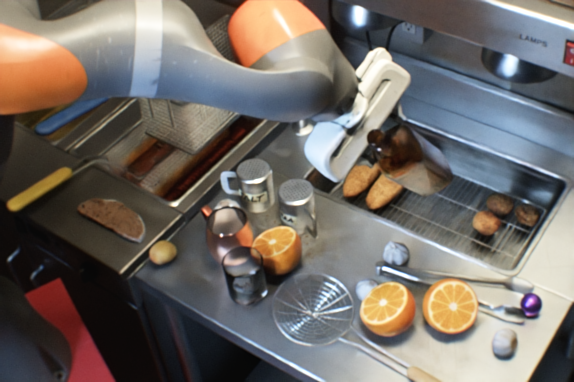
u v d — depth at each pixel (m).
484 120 1.944
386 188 1.881
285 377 2.206
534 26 1.305
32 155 1.961
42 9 2.289
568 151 1.847
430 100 2.010
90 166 1.920
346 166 1.286
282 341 1.526
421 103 2.020
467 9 1.365
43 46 0.980
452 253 1.660
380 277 1.627
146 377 2.002
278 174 1.864
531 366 1.446
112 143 2.081
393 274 1.608
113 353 2.043
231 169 1.891
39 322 1.457
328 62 1.118
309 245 1.701
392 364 1.458
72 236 1.754
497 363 1.458
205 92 1.080
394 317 1.459
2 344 1.355
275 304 1.592
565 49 1.292
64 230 1.769
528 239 1.776
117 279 1.730
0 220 1.971
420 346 1.498
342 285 1.578
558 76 1.778
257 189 1.732
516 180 1.872
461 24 1.390
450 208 1.860
